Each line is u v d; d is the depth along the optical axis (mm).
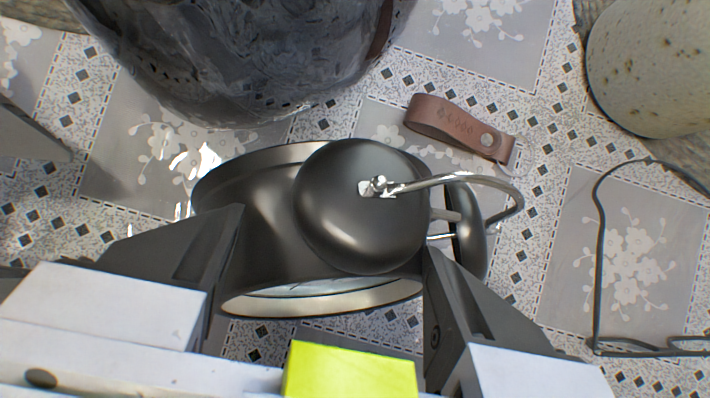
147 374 97
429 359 159
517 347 139
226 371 103
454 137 309
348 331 314
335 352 103
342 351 103
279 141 317
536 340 145
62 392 96
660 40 271
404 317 319
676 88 277
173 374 99
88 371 94
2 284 170
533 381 126
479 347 132
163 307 115
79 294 111
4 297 171
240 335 306
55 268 116
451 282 172
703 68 254
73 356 96
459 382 134
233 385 101
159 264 131
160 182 306
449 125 305
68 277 115
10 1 299
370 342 316
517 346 140
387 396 96
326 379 96
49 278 113
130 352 101
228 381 101
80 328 103
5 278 170
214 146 312
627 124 333
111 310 110
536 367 131
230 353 304
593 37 334
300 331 310
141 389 96
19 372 93
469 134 317
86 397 97
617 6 318
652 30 275
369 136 325
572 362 137
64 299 109
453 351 141
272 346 308
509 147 325
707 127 303
